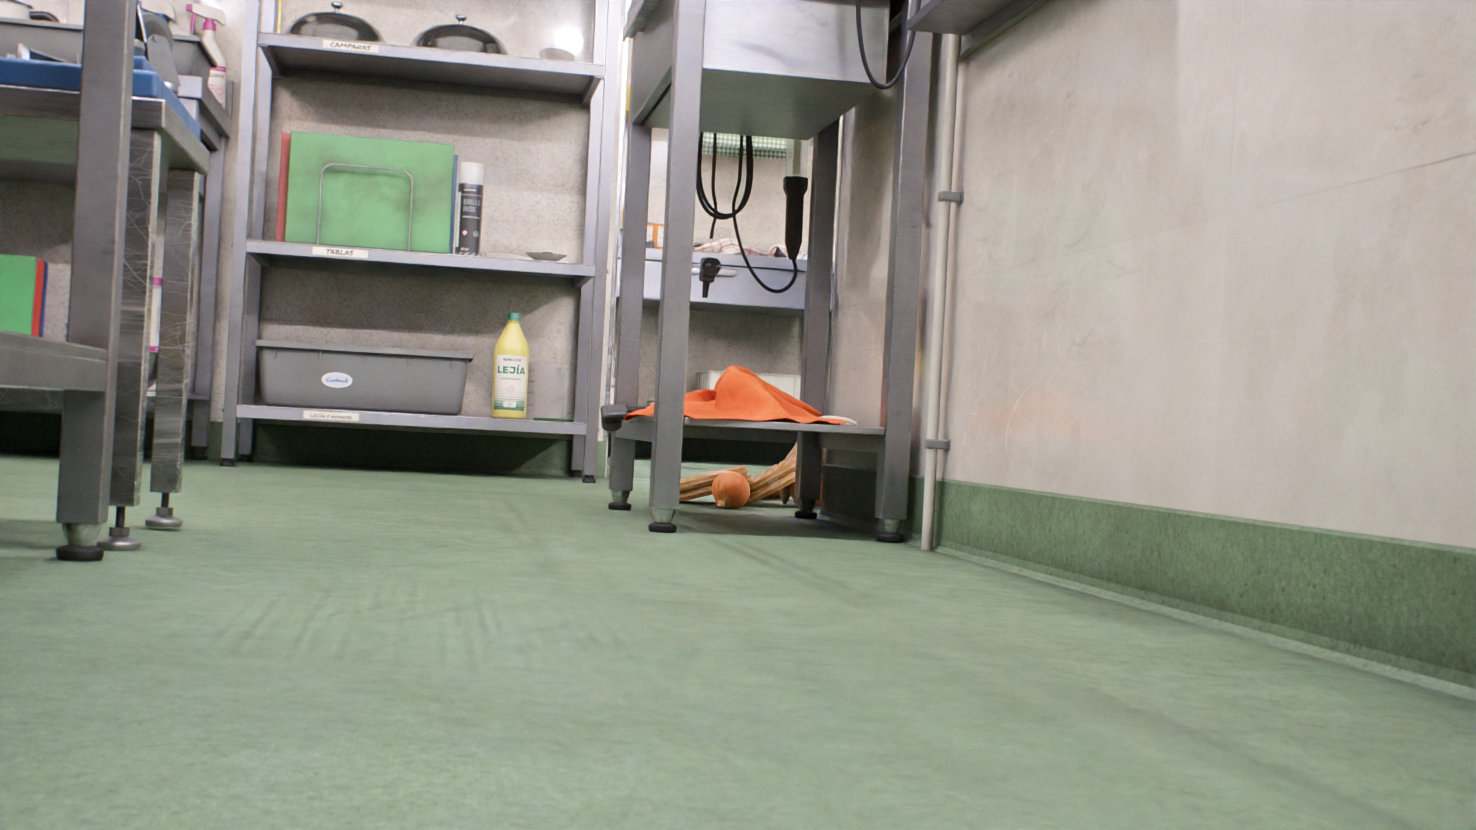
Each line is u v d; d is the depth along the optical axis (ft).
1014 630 4.786
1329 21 4.774
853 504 9.684
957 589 5.993
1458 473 4.062
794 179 10.490
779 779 2.570
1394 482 4.322
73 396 5.374
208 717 2.846
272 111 15.196
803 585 5.818
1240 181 5.235
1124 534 5.916
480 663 3.602
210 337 14.920
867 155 9.859
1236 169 5.267
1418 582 4.180
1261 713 3.513
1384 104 4.471
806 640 4.290
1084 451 6.342
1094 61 6.471
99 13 5.392
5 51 13.076
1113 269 6.169
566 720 2.975
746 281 24.292
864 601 5.376
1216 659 4.386
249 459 15.054
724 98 9.125
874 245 9.581
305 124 15.244
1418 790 2.791
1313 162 4.809
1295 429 4.820
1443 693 3.985
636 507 10.566
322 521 7.791
